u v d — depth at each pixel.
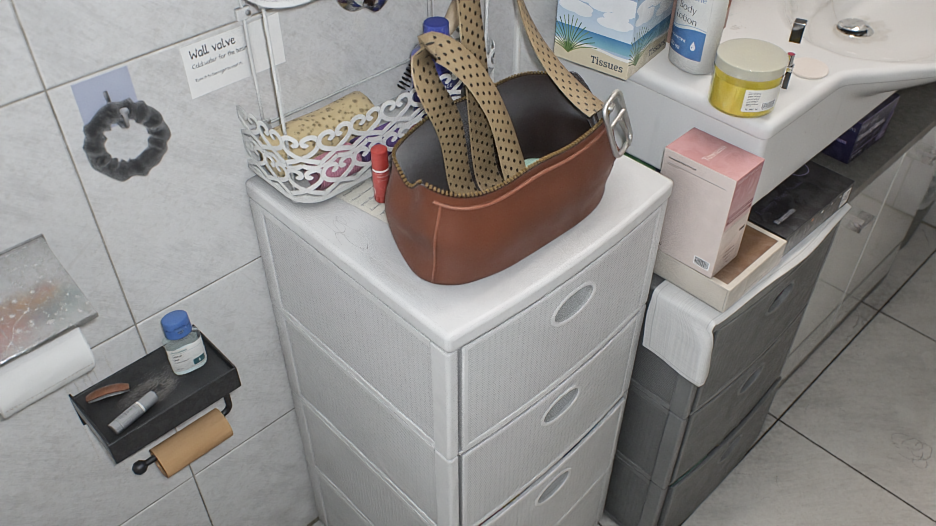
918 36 1.440
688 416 1.276
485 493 1.083
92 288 0.955
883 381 1.814
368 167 1.007
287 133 0.982
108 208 0.918
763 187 1.113
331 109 1.022
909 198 1.767
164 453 1.071
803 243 1.228
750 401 1.465
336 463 1.312
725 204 1.023
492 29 1.165
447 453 0.967
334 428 1.230
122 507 1.169
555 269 0.906
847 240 1.550
